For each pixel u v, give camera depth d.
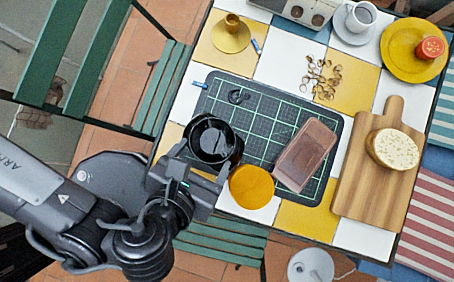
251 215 0.511
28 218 0.223
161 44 1.284
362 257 0.503
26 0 1.303
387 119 0.509
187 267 1.196
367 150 0.497
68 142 1.240
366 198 0.496
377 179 0.499
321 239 0.507
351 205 0.495
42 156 1.234
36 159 0.252
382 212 0.493
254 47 0.535
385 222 0.492
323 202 0.513
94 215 0.254
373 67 0.536
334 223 0.509
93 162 0.978
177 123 0.529
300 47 0.539
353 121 0.527
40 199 0.228
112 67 1.275
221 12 0.546
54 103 1.077
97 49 0.595
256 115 0.524
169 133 0.524
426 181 0.721
